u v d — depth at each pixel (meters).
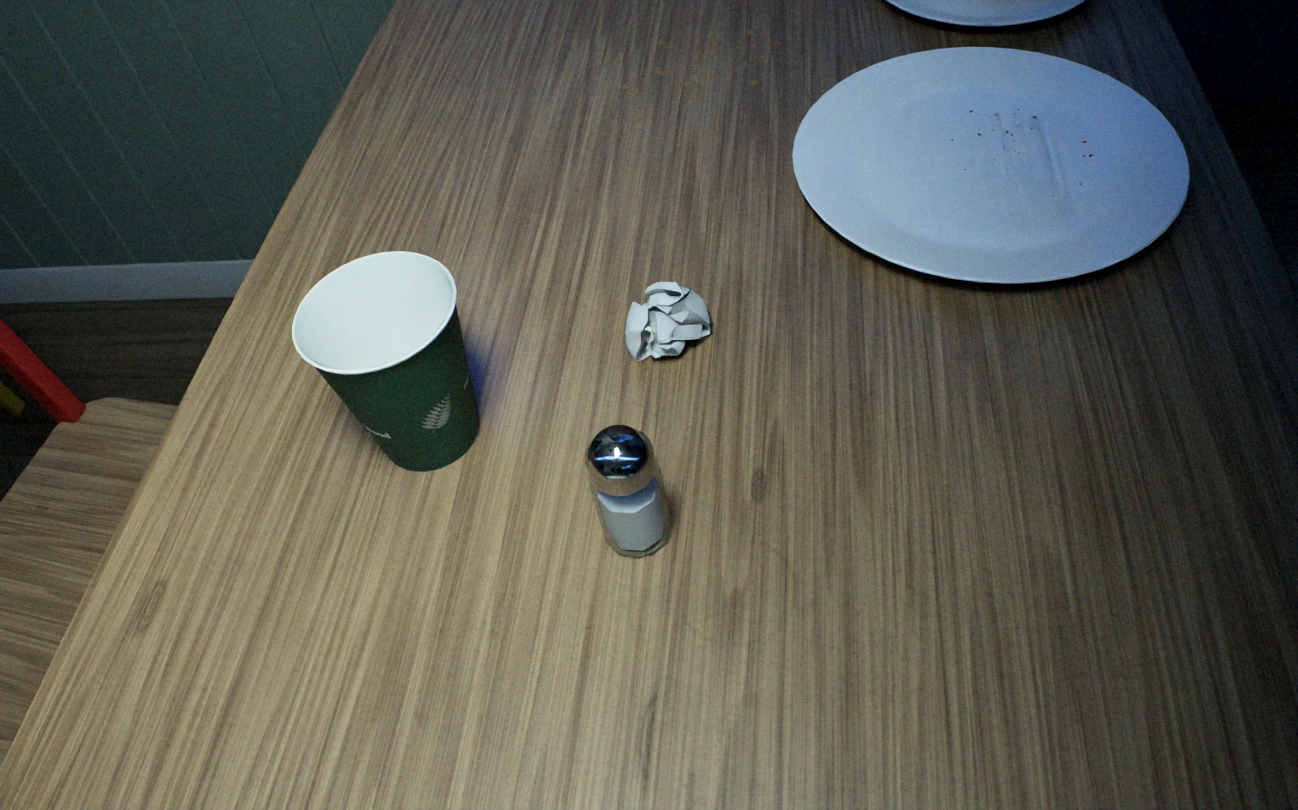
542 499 0.559
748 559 0.516
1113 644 0.459
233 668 0.513
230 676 0.510
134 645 0.530
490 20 0.929
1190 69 0.742
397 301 0.569
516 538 0.544
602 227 0.707
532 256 0.696
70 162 1.662
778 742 0.451
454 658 0.501
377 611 0.525
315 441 0.610
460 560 0.539
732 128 0.764
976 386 0.570
